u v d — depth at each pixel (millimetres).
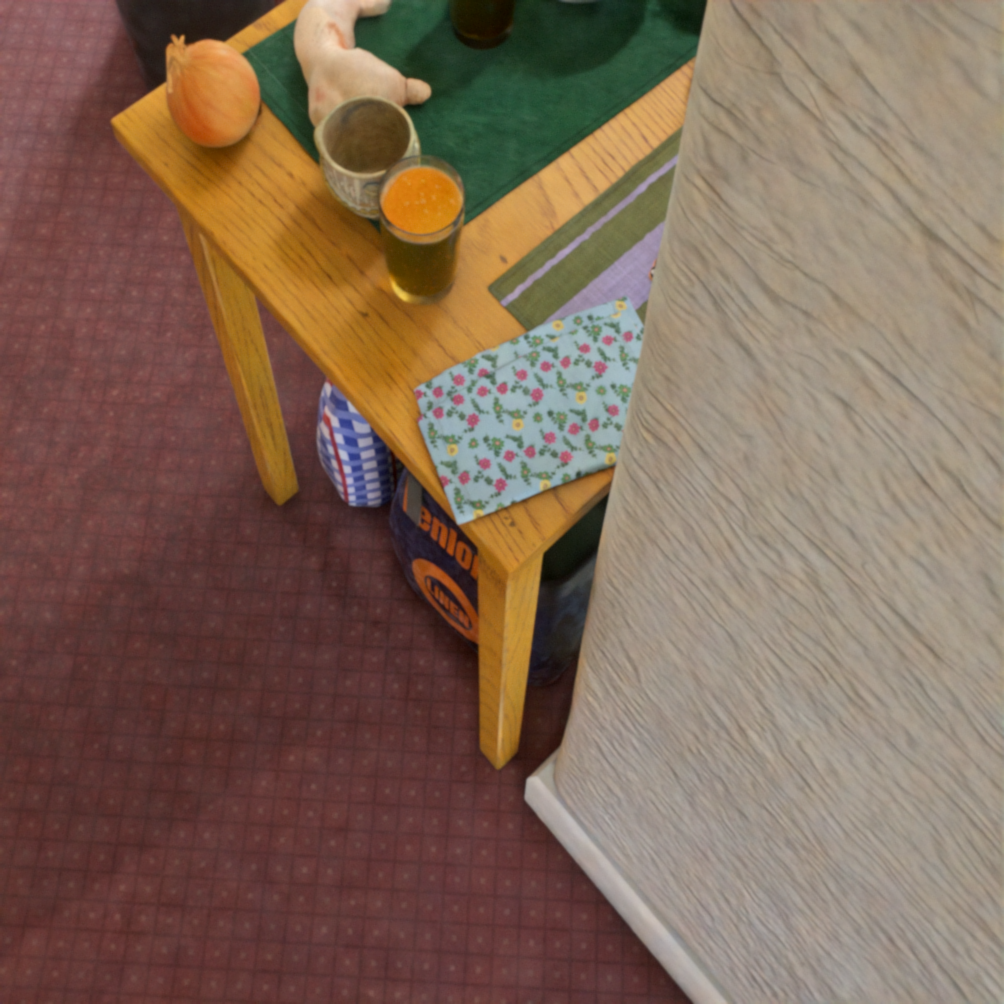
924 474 638
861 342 618
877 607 750
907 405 617
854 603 769
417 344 1185
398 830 1743
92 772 1769
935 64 485
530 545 1102
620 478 943
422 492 1585
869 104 525
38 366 2037
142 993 1652
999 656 679
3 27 2331
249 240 1230
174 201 1267
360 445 1761
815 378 667
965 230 522
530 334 1186
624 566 1025
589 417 1150
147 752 1782
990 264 522
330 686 1825
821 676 859
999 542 620
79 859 1721
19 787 1759
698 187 653
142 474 1960
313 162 1270
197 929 1686
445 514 1572
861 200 561
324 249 1227
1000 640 669
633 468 908
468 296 1207
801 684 892
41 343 2055
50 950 1672
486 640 1411
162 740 1789
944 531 652
